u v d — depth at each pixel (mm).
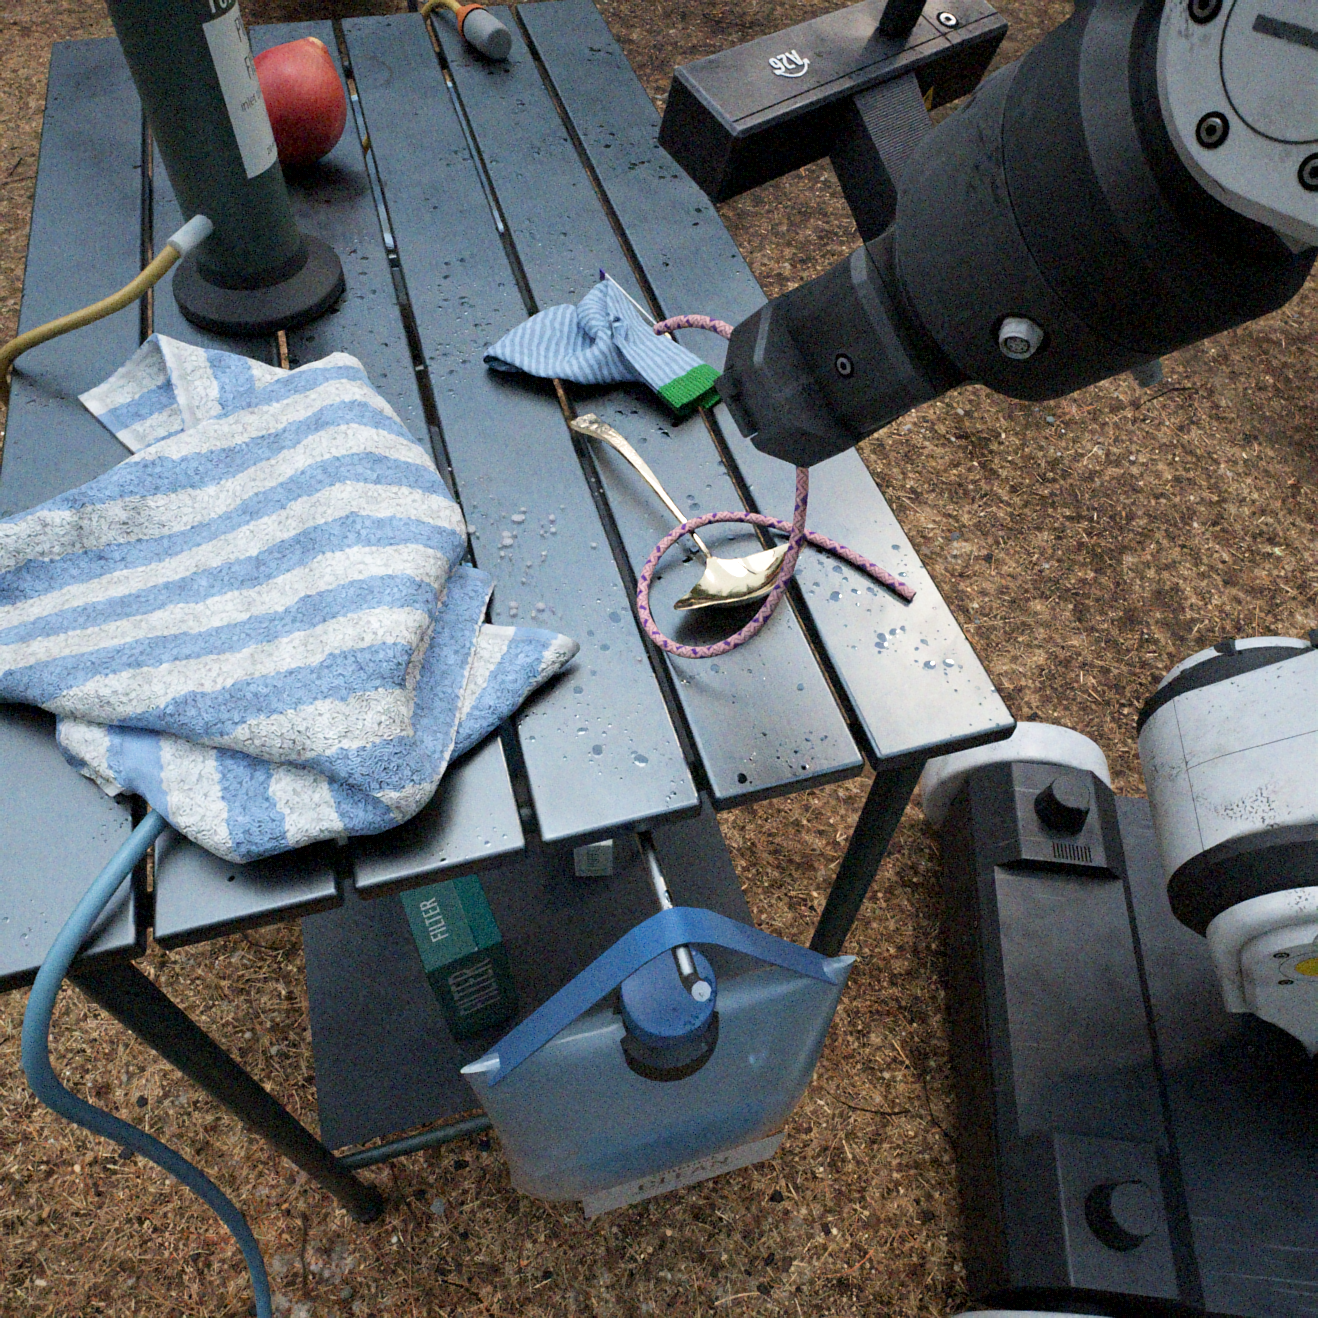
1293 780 562
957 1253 963
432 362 620
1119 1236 764
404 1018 897
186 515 500
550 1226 964
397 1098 856
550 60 864
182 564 477
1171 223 231
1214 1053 913
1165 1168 825
